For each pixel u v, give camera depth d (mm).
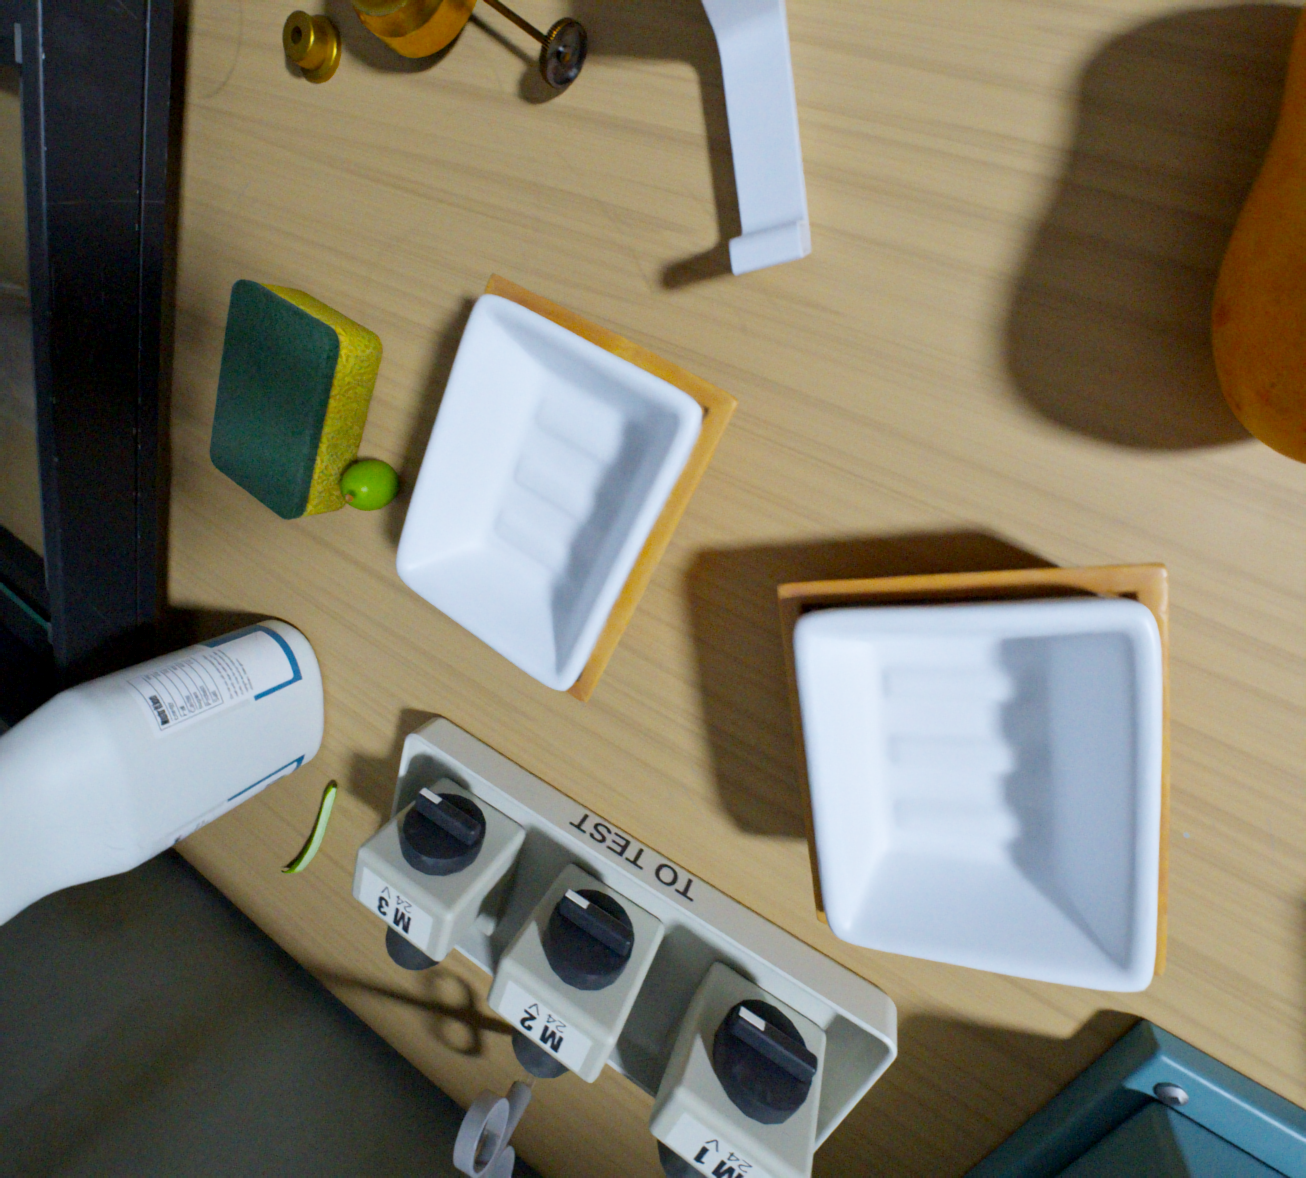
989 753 173
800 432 199
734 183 189
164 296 317
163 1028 380
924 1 158
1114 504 167
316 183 257
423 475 205
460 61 217
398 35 201
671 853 261
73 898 428
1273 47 134
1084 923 161
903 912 179
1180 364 154
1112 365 160
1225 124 140
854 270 181
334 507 287
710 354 205
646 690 247
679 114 191
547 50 183
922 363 179
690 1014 245
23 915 408
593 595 191
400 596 293
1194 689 169
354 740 336
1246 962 179
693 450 177
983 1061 223
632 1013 289
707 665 233
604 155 204
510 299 191
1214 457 156
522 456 218
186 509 353
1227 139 140
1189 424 156
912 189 170
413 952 268
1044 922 165
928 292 174
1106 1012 200
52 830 225
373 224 250
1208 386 153
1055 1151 204
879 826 193
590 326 181
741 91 173
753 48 169
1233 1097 177
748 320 197
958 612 146
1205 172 144
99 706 241
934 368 178
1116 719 141
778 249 159
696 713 240
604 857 250
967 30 156
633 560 182
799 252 158
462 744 284
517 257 226
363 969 391
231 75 264
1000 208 162
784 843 237
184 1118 346
